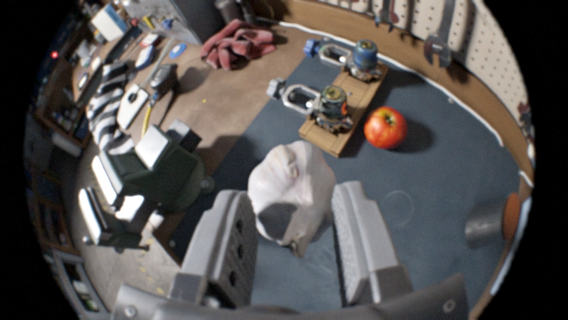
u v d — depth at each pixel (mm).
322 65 419
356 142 351
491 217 175
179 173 346
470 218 237
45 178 1584
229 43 450
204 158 407
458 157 296
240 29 477
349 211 71
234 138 407
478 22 138
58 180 2048
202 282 51
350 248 61
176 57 551
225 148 404
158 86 438
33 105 1895
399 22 291
